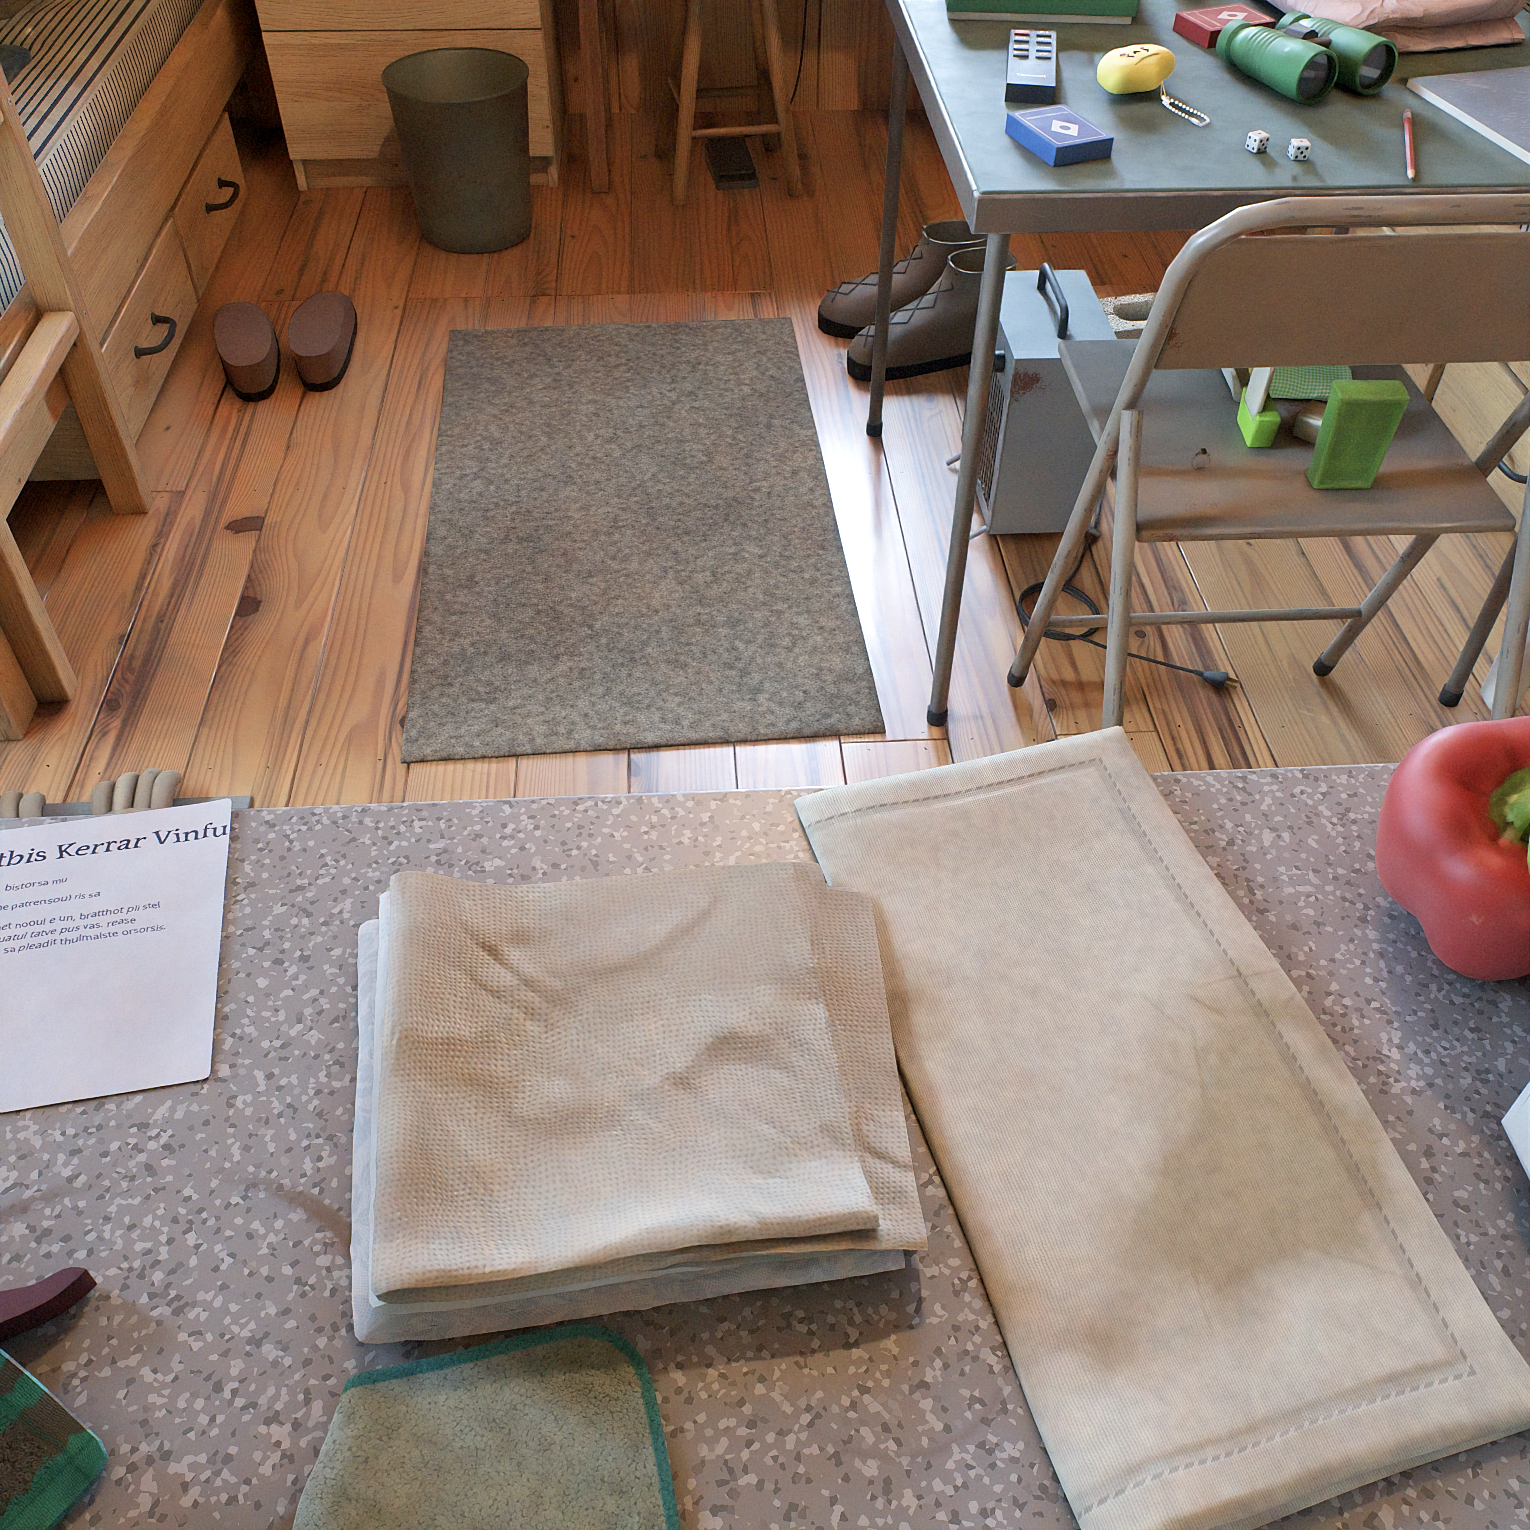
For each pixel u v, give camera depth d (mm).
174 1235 392
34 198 1811
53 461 2139
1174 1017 444
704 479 2229
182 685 1884
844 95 3293
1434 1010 452
